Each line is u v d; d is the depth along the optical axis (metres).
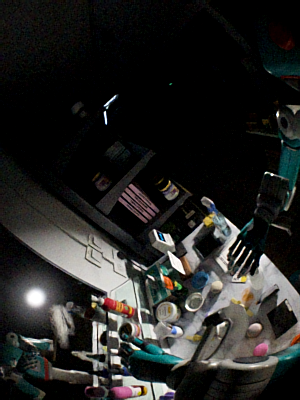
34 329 0.237
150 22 1.224
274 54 0.062
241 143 2.168
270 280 0.348
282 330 0.168
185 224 1.083
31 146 0.713
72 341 0.275
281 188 0.184
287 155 0.236
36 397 0.078
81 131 0.660
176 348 0.428
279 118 0.211
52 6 0.335
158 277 0.729
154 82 3.349
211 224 0.759
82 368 0.215
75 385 0.159
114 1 0.539
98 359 0.265
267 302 0.302
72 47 0.949
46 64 0.925
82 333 0.315
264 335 0.217
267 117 0.836
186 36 2.665
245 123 2.337
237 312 0.361
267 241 1.052
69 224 0.717
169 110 3.669
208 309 0.479
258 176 1.556
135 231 0.948
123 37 1.345
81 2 0.418
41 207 0.618
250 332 0.236
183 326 0.497
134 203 0.868
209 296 0.521
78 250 0.628
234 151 2.222
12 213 0.478
